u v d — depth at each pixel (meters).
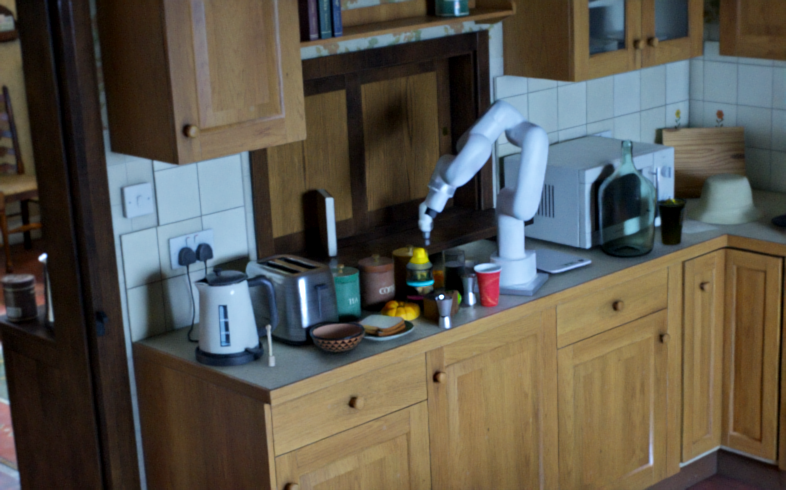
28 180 8.568
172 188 4.196
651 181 5.067
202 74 3.835
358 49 4.585
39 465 4.679
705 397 5.198
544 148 4.346
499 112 4.372
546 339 4.540
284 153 4.574
